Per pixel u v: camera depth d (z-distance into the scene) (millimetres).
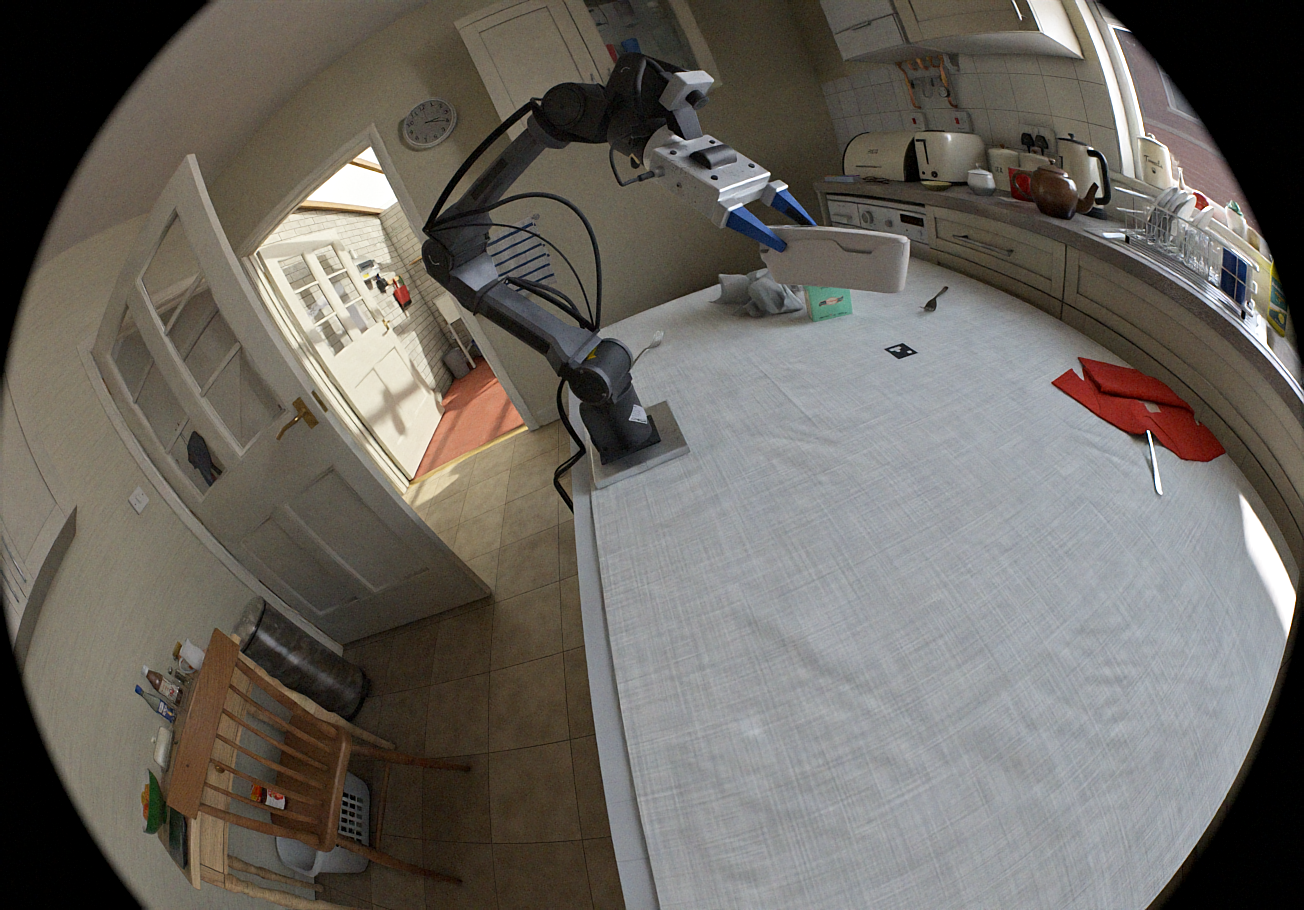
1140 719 120
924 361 548
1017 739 191
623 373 554
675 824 255
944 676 260
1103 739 138
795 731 282
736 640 361
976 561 314
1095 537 254
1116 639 182
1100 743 138
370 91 972
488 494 2097
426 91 1089
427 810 921
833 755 256
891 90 973
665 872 225
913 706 255
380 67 893
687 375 747
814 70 1268
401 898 664
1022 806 150
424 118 1165
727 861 220
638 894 216
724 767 280
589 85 263
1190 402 244
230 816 285
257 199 1077
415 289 3701
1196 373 209
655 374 793
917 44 543
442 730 1145
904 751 233
